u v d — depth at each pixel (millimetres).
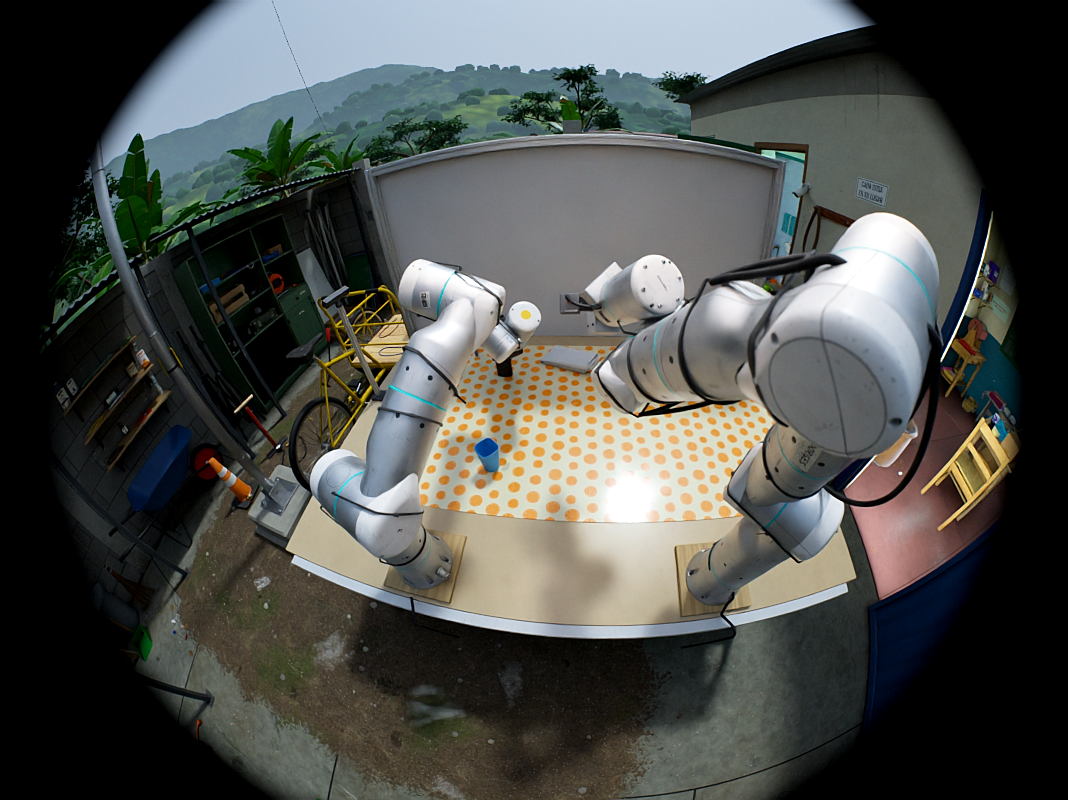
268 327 2637
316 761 441
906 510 1029
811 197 1495
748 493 374
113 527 717
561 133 7136
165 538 1232
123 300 987
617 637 532
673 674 888
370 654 1017
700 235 1093
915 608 395
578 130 2560
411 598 605
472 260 1311
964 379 1461
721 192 956
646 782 471
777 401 150
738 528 454
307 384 2851
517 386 1241
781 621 924
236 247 2146
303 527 770
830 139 1058
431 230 1232
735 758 440
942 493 920
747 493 378
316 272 3452
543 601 620
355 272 3808
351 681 879
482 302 489
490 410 1147
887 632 490
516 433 1050
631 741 663
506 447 1005
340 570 672
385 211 1180
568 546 730
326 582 1305
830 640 717
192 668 540
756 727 534
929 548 718
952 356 1629
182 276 1491
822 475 216
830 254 112
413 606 595
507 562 707
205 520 1483
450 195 1124
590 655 1034
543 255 1262
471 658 1049
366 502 390
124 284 509
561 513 805
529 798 466
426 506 847
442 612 604
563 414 1101
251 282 2426
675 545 689
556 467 928
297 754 432
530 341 1498
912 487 1124
